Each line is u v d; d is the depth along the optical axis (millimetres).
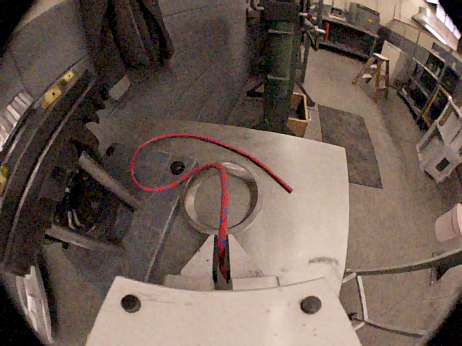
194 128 226
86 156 81
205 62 853
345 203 148
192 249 139
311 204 152
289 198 159
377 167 1081
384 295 536
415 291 419
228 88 1338
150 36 358
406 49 1377
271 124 967
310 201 154
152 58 389
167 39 419
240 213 155
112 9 183
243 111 1558
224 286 118
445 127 592
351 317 496
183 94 749
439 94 792
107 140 241
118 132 247
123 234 132
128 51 302
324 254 124
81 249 123
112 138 241
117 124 263
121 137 238
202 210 160
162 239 135
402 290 490
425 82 1139
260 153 192
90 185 111
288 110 840
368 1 1352
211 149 201
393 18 1282
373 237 799
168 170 175
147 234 136
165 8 396
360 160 1138
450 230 401
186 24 559
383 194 950
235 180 175
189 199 158
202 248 82
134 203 137
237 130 215
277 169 178
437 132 759
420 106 1317
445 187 780
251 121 1468
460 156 441
